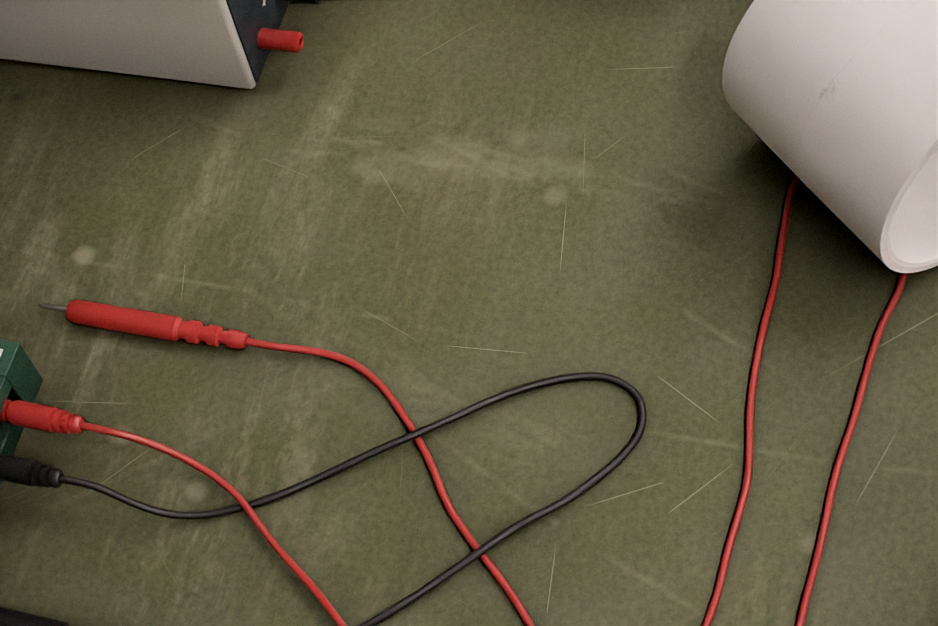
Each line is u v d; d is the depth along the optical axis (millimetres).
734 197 848
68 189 898
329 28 927
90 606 785
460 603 765
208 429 821
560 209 856
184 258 869
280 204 877
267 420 820
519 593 764
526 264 844
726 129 867
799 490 771
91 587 789
